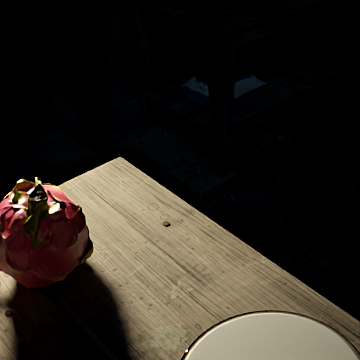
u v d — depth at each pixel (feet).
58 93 6.626
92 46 6.076
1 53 5.855
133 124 6.619
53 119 7.186
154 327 1.135
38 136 6.850
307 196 5.592
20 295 1.218
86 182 1.600
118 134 6.580
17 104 6.361
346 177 5.835
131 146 6.494
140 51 6.216
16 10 5.848
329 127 6.812
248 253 1.322
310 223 5.222
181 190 5.762
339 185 5.738
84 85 6.257
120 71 6.103
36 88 6.579
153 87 7.045
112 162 1.687
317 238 5.032
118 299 1.206
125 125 6.534
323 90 6.721
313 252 4.872
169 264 1.299
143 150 6.452
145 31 6.123
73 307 1.187
